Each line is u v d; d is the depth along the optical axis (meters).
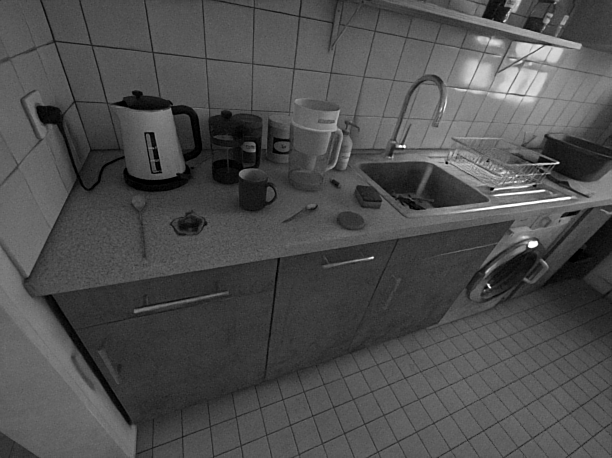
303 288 0.844
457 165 1.348
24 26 0.587
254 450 1.060
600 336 1.793
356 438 1.141
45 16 0.694
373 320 1.179
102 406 0.762
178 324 0.733
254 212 0.764
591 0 1.236
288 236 0.701
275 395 1.226
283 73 0.984
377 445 1.132
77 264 0.534
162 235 0.635
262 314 0.848
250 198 0.736
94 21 0.734
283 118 1.010
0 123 0.468
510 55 1.304
